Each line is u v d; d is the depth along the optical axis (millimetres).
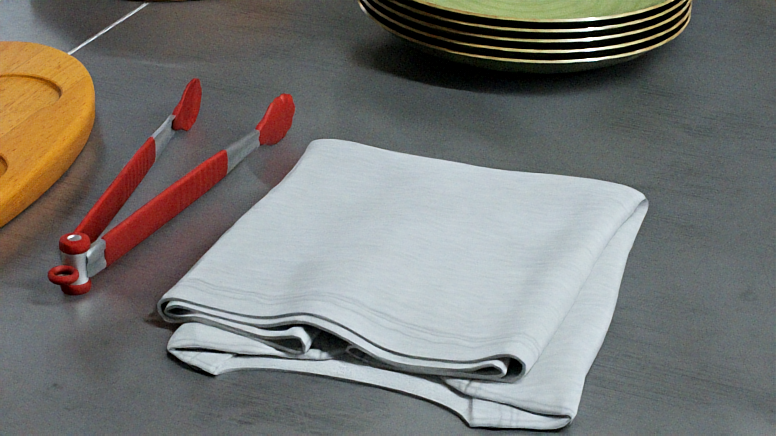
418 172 1168
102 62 1348
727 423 974
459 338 1008
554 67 1318
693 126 1291
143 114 1274
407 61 1371
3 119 1209
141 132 1250
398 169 1172
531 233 1104
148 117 1270
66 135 1194
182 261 1100
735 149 1262
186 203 1142
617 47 1317
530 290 1039
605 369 1015
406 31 1347
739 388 1003
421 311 1025
